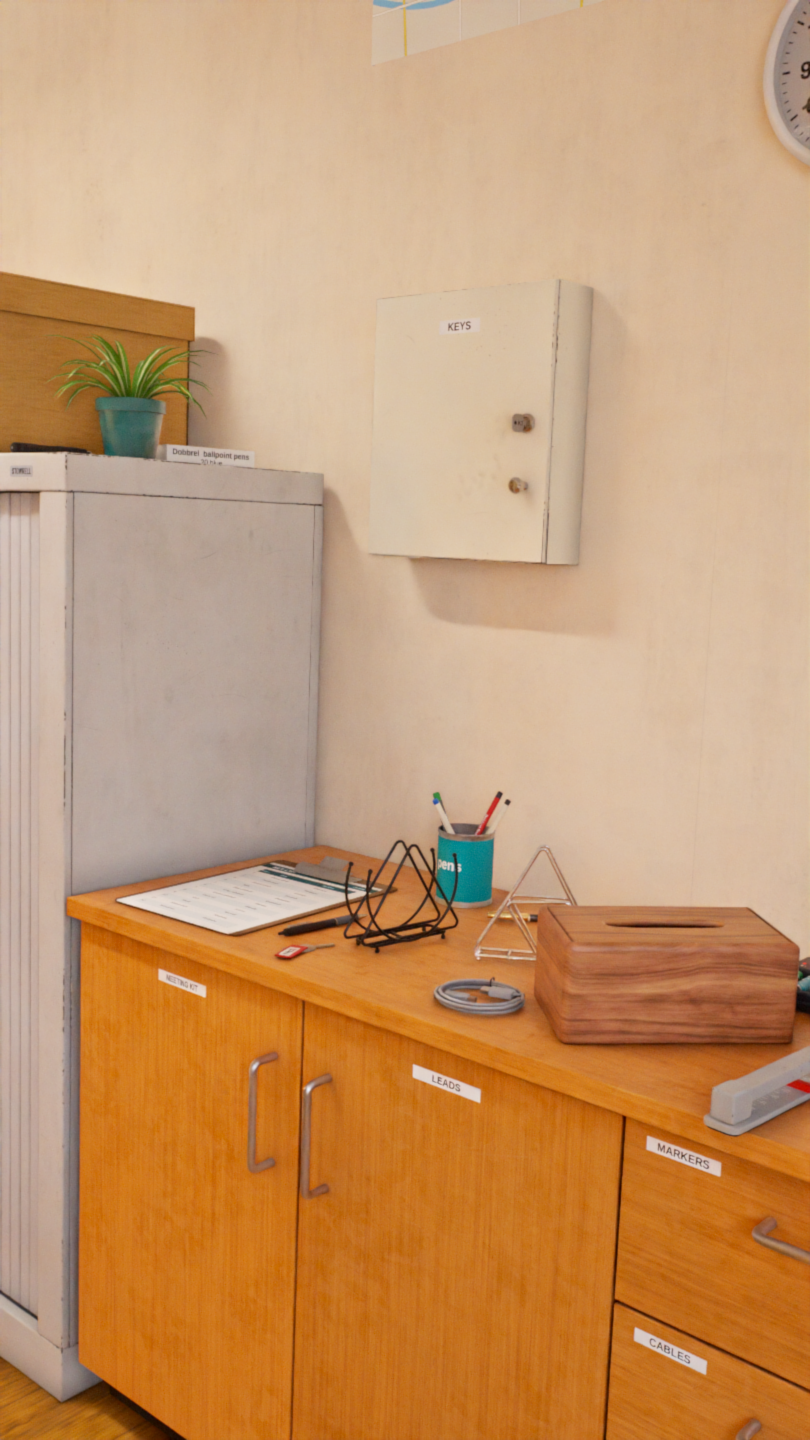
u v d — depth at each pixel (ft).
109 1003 5.870
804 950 5.441
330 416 6.937
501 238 6.153
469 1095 4.555
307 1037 5.061
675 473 5.661
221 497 6.414
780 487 5.360
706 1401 4.036
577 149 5.855
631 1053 4.378
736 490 5.485
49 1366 6.375
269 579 6.703
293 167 6.977
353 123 6.686
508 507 5.895
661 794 5.821
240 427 7.386
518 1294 4.482
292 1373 5.271
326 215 6.851
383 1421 4.948
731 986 4.457
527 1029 4.555
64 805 5.958
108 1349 6.073
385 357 6.294
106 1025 5.897
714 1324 3.998
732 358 5.453
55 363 6.736
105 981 5.877
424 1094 4.692
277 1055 5.179
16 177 8.575
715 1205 3.965
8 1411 6.258
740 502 5.477
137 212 7.821
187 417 7.367
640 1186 4.133
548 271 6.000
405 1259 4.812
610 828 6.005
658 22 5.557
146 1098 5.746
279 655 6.813
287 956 5.183
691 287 5.549
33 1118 6.435
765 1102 3.967
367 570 6.849
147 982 5.681
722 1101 3.809
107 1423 6.202
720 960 4.440
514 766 6.330
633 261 5.716
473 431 5.989
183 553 6.284
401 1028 4.673
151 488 6.105
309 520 6.859
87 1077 6.021
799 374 5.273
